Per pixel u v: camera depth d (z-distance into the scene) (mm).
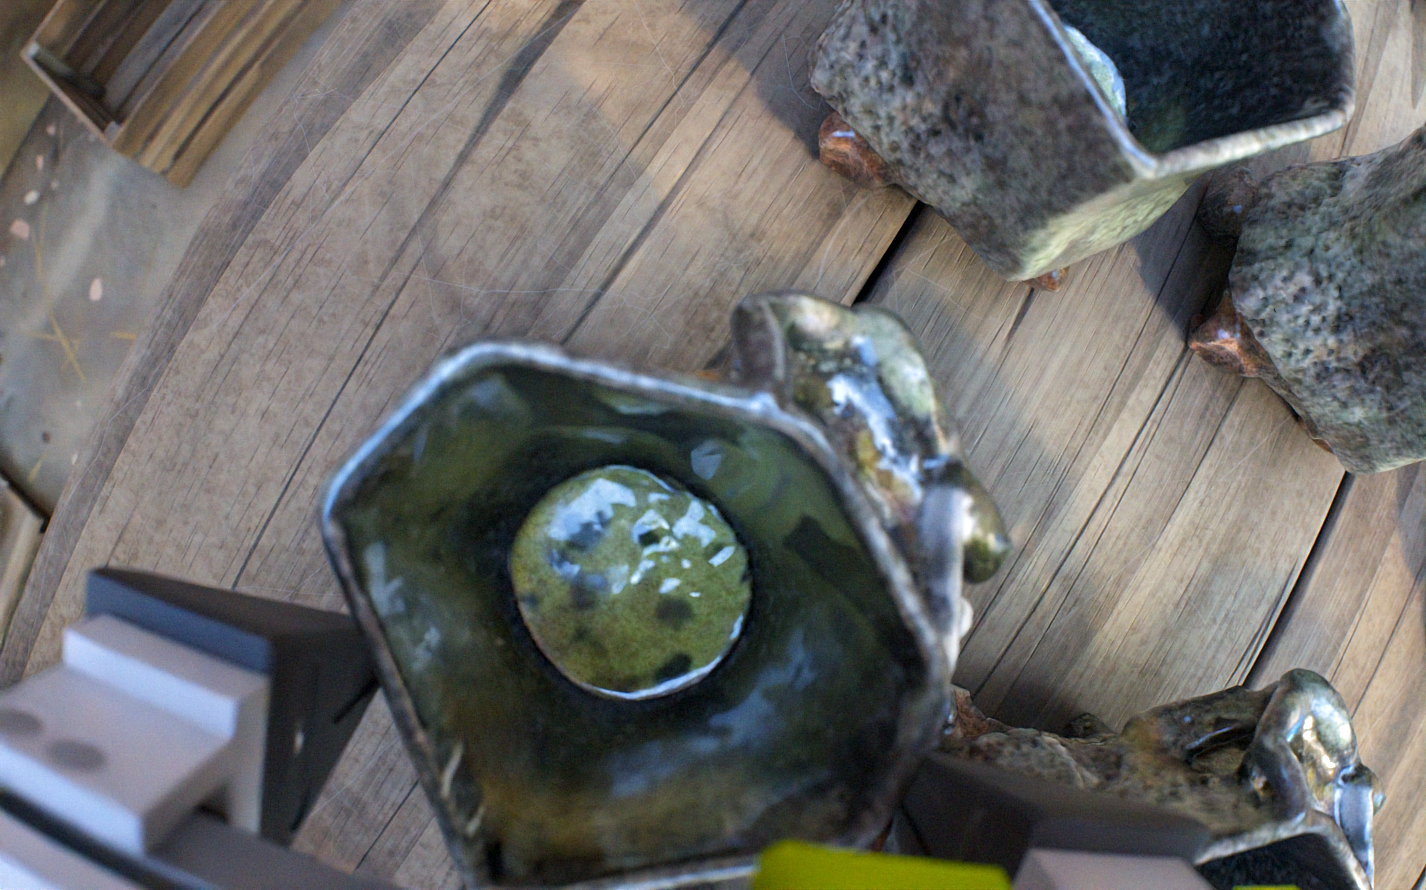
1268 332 188
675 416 128
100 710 70
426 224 229
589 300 230
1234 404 233
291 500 229
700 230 231
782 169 231
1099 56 184
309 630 96
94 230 1214
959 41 145
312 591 229
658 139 230
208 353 228
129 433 228
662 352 231
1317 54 123
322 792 229
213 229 228
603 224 230
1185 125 164
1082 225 160
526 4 230
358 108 229
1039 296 232
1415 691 235
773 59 231
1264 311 185
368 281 229
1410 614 235
